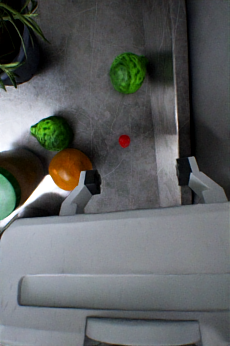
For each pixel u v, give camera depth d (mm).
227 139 178
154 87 274
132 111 307
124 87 254
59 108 292
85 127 306
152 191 361
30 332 86
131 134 320
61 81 280
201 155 231
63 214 132
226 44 155
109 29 265
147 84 296
